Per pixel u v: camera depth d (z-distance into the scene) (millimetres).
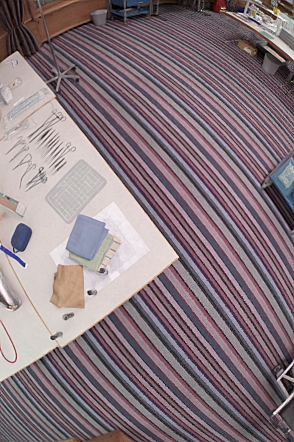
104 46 2506
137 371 1655
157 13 2679
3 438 1262
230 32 2770
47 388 1581
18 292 1079
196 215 1948
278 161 2095
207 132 2143
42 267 1112
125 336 1726
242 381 1605
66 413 1519
